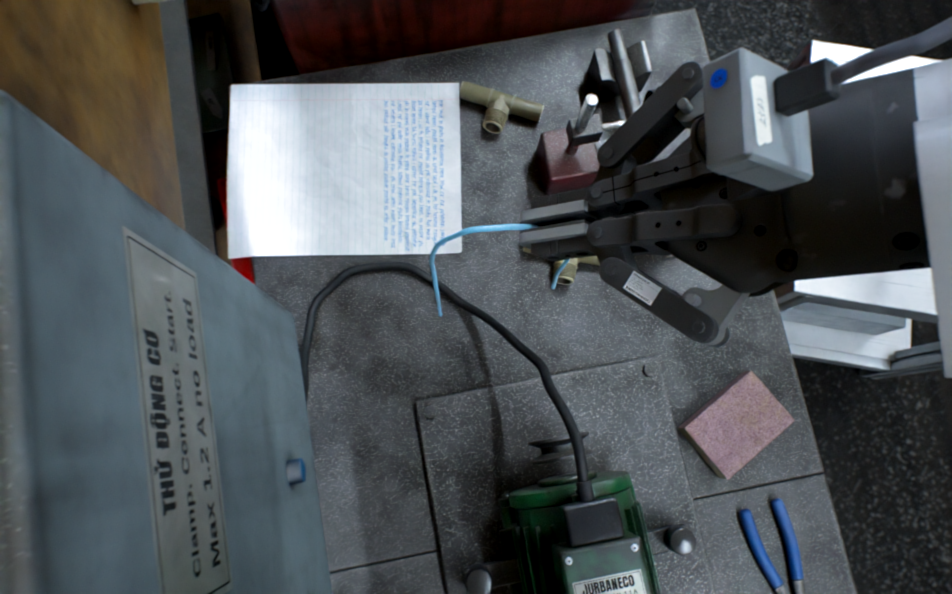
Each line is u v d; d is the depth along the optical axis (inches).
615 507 24.01
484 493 30.78
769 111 8.82
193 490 10.40
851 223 10.17
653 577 26.31
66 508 7.04
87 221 8.63
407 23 35.79
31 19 16.81
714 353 32.58
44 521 6.63
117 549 7.90
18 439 6.59
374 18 34.87
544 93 35.02
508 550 29.92
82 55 19.31
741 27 68.61
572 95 35.01
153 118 24.09
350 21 34.74
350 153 34.24
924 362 52.62
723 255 11.80
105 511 7.79
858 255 10.49
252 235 33.38
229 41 59.98
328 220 33.55
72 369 7.65
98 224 8.92
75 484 7.29
